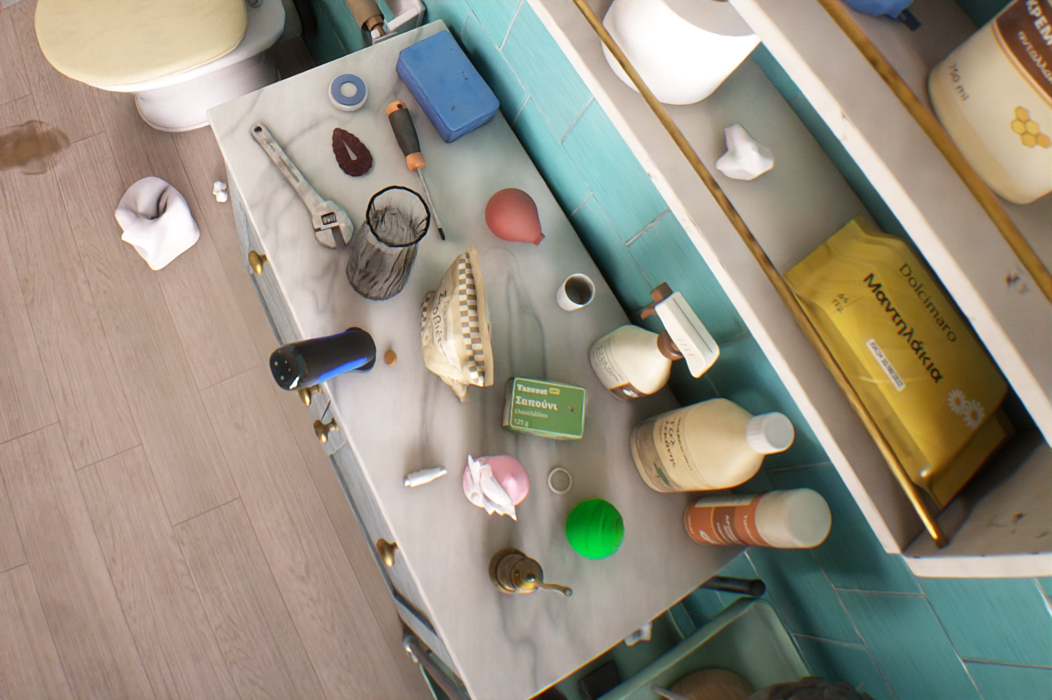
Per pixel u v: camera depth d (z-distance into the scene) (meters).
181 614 1.324
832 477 0.636
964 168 0.315
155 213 1.703
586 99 0.880
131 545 1.395
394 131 1.040
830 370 0.433
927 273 0.458
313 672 1.271
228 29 1.584
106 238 1.765
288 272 0.940
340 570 1.384
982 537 0.343
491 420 0.844
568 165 0.968
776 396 0.694
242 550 1.400
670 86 0.562
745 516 0.660
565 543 0.765
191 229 1.705
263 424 1.546
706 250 0.521
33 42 2.063
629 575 0.743
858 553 0.617
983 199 0.307
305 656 1.288
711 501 0.742
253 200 0.993
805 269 0.486
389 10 1.395
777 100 0.588
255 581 1.367
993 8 0.397
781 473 0.712
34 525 1.403
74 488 1.451
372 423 0.840
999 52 0.326
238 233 1.493
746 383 0.737
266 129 1.044
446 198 1.002
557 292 0.925
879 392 0.419
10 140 1.896
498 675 0.686
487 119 1.052
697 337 0.692
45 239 1.756
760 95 0.590
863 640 0.628
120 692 1.233
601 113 0.858
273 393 1.583
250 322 1.669
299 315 0.910
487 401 0.856
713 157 0.558
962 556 0.340
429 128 1.060
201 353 1.626
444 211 0.992
